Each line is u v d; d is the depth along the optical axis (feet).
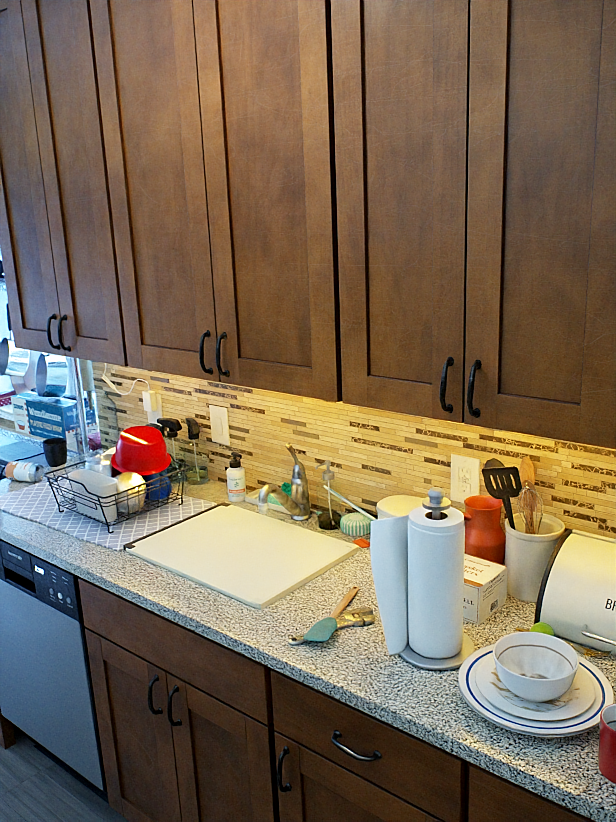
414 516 4.777
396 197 4.840
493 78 4.237
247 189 5.627
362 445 6.825
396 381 5.144
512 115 4.244
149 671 6.211
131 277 6.699
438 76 4.441
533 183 4.259
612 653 4.876
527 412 4.582
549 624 5.114
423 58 4.502
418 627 4.854
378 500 6.856
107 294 6.981
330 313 5.369
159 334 6.678
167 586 6.007
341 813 5.113
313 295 5.429
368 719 4.692
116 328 7.015
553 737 4.173
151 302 6.645
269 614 5.540
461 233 4.583
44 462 10.796
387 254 4.983
